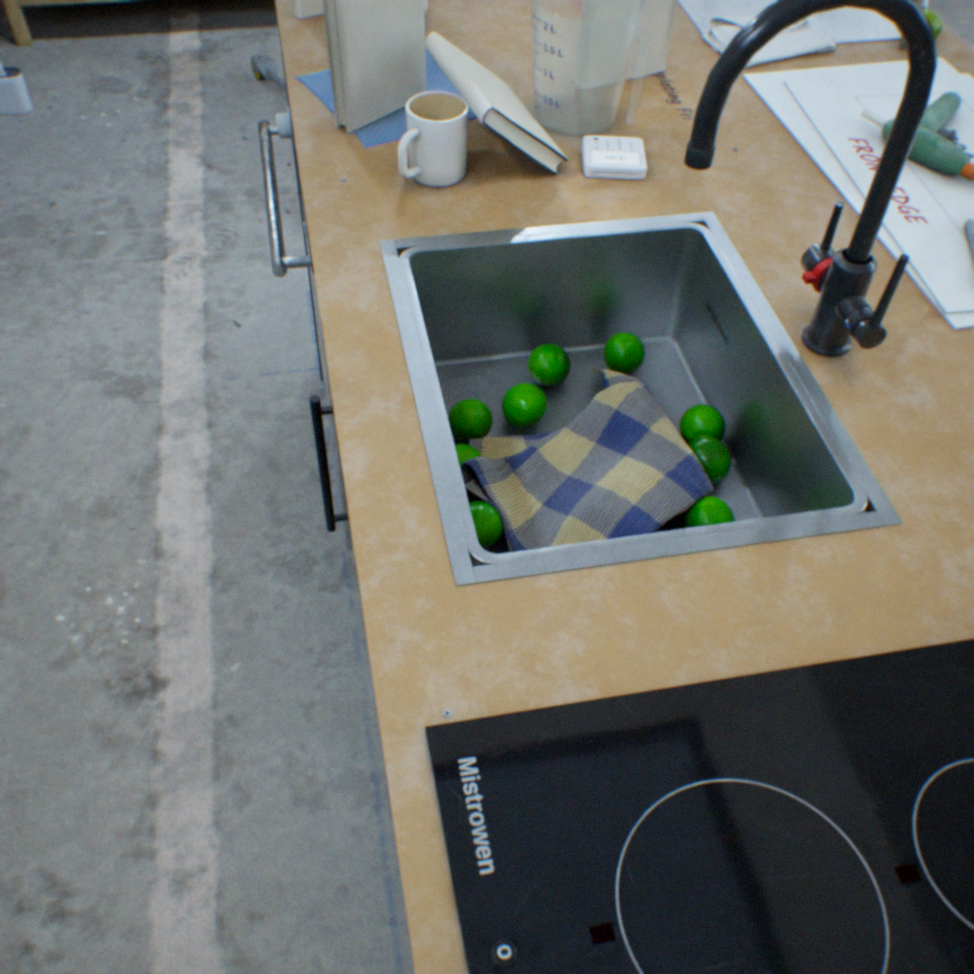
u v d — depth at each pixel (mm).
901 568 930
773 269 1231
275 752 1746
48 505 2099
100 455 2196
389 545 930
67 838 1636
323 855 1630
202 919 1558
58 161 2969
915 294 1206
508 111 1299
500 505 1150
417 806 765
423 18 1387
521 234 1261
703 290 1298
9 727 1763
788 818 762
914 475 1008
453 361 1373
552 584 906
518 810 760
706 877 730
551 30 1312
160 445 2221
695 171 1374
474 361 1376
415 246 1239
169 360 2407
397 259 1219
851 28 1678
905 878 734
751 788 777
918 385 1098
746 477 1239
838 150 1406
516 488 1195
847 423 1055
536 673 845
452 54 1335
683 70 1568
